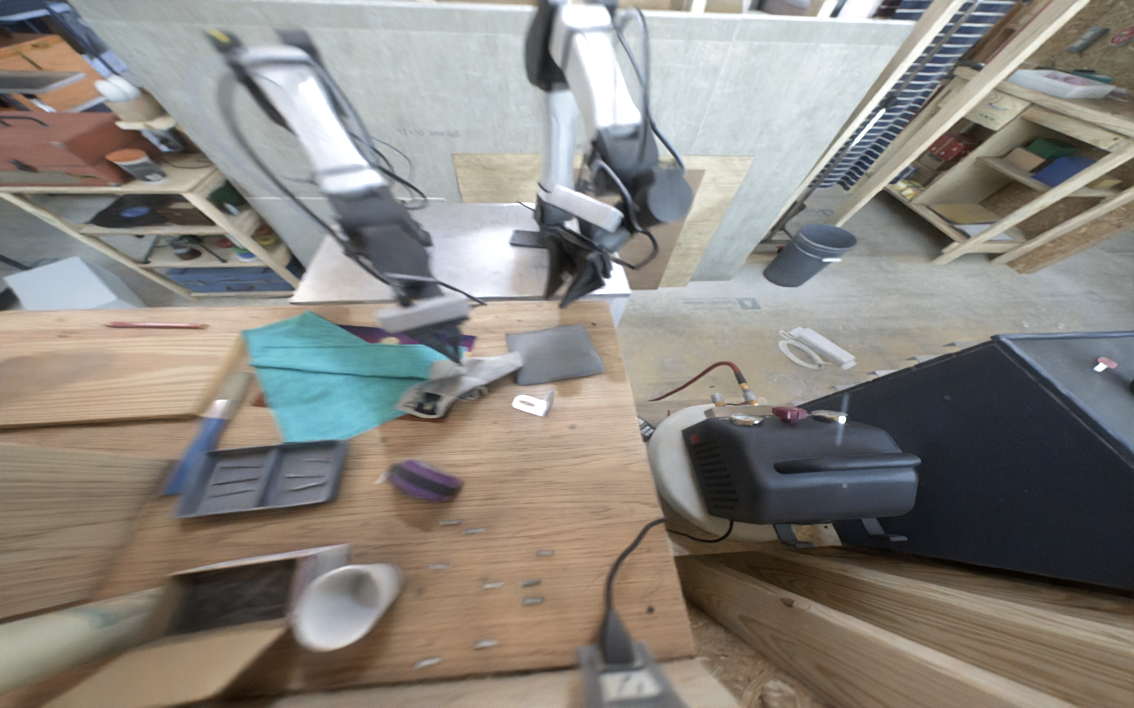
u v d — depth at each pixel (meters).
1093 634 0.359
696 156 1.272
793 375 1.568
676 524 0.804
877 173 1.569
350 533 0.381
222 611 0.293
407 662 0.317
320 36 0.923
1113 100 1.608
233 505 0.391
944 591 0.512
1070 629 0.373
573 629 0.335
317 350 0.532
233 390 0.473
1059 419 0.462
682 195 0.346
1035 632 0.386
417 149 1.201
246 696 0.402
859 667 0.394
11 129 1.039
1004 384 0.515
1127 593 0.653
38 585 0.303
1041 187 1.714
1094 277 2.122
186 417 0.459
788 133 1.238
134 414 0.441
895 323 1.805
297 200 0.306
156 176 1.140
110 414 0.440
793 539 0.501
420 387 0.473
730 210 1.529
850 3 1.043
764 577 0.866
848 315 1.831
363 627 0.293
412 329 0.372
